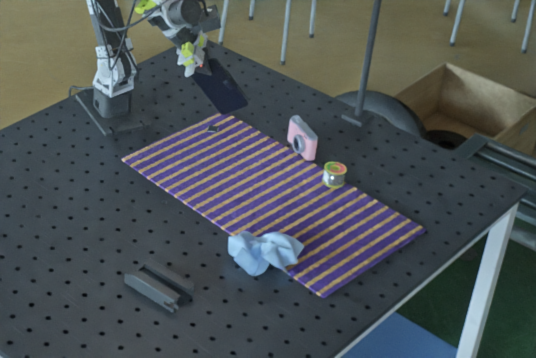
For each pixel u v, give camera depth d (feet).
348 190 8.067
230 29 15.890
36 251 7.469
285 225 7.698
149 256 7.421
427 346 9.172
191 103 9.188
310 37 15.641
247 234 7.497
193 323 6.854
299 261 7.352
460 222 7.748
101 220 7.818
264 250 7.354
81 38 15.648
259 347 6.657
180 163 8.380
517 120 12.247
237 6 16.560
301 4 16.618
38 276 7.240
